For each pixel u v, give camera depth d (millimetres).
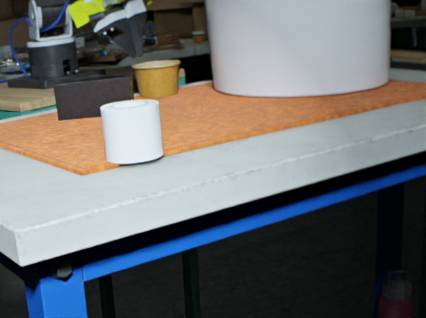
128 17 1037
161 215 581
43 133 868
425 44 1322
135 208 568
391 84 936
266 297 2324
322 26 853
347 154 658
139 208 570
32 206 584
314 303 2232
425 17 3818
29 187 644
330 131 714
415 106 795
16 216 563
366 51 875
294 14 855
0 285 2732
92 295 2531
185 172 625
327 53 866
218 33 950
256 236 2871
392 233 1400
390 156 687
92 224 555
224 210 647
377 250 1445
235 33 917
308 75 882
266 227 2956
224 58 955
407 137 692
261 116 807
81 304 607
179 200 585
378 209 1413
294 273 2474
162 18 3787
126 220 568
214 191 598
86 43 3972
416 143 701
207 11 969
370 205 3051
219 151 685
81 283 601
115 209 560
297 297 2291
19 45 3764
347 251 2595
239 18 901
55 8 1279
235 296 2365
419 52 1223
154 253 626
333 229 2831
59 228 543
